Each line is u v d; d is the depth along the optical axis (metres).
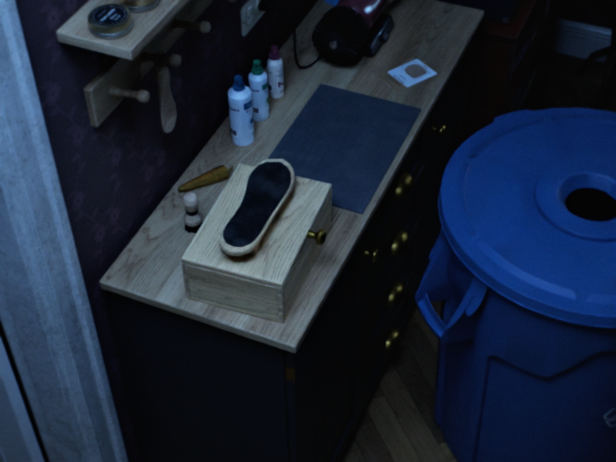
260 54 2.641
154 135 2.214
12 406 2.231
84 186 1.997
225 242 1.959
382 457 2.846
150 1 1.792
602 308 2.103
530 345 2.252
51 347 2.054
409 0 2.858
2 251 1.880
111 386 2.361
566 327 2.163
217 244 2.021
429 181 2.832
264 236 2.035
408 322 3.192
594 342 2.177
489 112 3.118
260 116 2.468
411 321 3.195
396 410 2.958
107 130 2.020
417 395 2.994
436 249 2.373
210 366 2.184
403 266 2.863
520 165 2.423
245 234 1.970
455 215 2.305
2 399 2.225
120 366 2.376
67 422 2.242
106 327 2.254
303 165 2.360
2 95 1.636
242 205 2.028
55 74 1.798
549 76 4.093
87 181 2.003
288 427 2.223
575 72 4.080
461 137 3.102
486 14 2.943
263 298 1.992
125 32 1.745
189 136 2.380
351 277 2.340
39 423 2.329
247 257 1.995
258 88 2.409
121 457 2.460
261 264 1.981
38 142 1.766
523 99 3.737
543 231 2.265
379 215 2.427
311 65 2.639
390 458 2.844
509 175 2.398
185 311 2.059
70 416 2.217
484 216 2.301
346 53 2.565
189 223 2.190
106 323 2.249
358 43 2.529
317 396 2.352
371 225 2.346
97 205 2.066
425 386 3.017
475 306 2.254
